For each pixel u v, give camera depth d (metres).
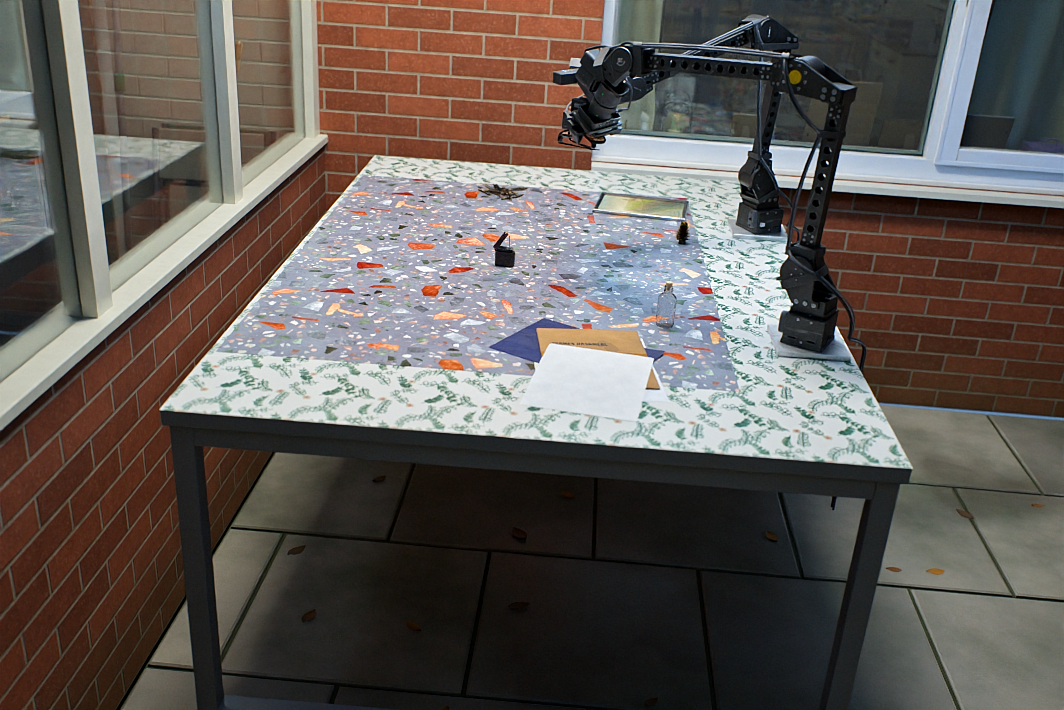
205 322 2.745
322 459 3.445
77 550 2.124
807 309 2.180
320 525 3.097
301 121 3.705
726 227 3.001
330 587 2.835
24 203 3.362
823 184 2.096
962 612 2.896
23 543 1.909
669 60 2.209
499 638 2.683
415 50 3.646
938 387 4.031
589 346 2.152
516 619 2.755
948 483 3.542
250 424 1.812
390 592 2.830
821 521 3.275
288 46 3.670
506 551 3.042
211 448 2.869
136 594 2.439
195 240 2.646
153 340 2.418
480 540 3.075
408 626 2.694
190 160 3.778
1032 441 3.862
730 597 2.897
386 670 2.550
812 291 2.153
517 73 3.655
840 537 3.199
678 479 1.821
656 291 2.486
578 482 3.405
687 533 3.172
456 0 3.569
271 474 3.341
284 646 2.610
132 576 2.408
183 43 3.690
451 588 2.860
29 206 3.394
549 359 2.081
